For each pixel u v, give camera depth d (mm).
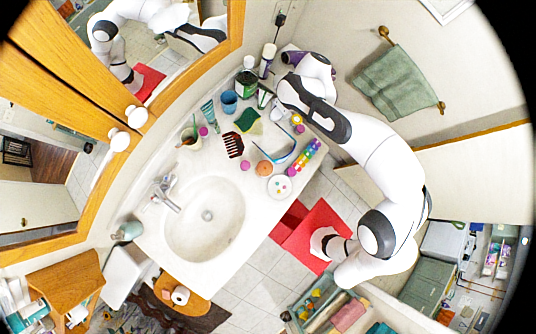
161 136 519
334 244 619
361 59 565
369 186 1290
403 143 204
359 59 574
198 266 617
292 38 730
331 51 652
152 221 607
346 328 806
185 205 736
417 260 1722
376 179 248
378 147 229
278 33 579
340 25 470
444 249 1170
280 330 1412
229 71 573
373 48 459
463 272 724
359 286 1098
